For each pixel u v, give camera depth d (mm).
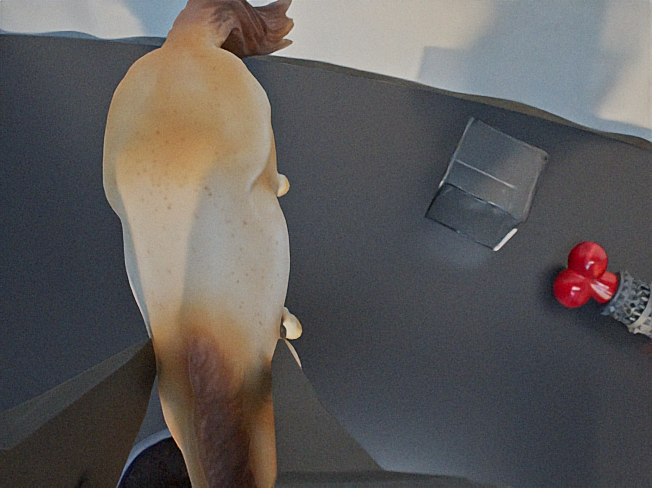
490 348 411
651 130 475
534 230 450
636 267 437
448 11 405
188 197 113
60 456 80
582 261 389
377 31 455
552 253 442
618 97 436
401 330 417
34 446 73
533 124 493
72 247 442
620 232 450
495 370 404
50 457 77
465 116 495
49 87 512
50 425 78
